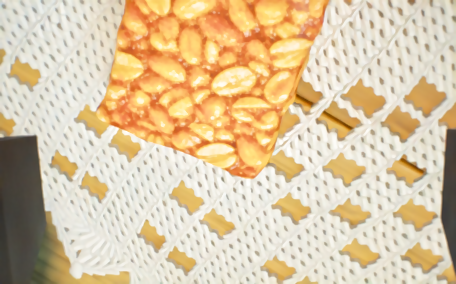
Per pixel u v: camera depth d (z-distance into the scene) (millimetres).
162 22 222
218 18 217
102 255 291
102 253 290
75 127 266
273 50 218
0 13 251
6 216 87
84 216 284
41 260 303
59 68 256
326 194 257
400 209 254
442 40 221
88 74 254
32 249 96
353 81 234
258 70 222
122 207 277
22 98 265
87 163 272
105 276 299
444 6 216
